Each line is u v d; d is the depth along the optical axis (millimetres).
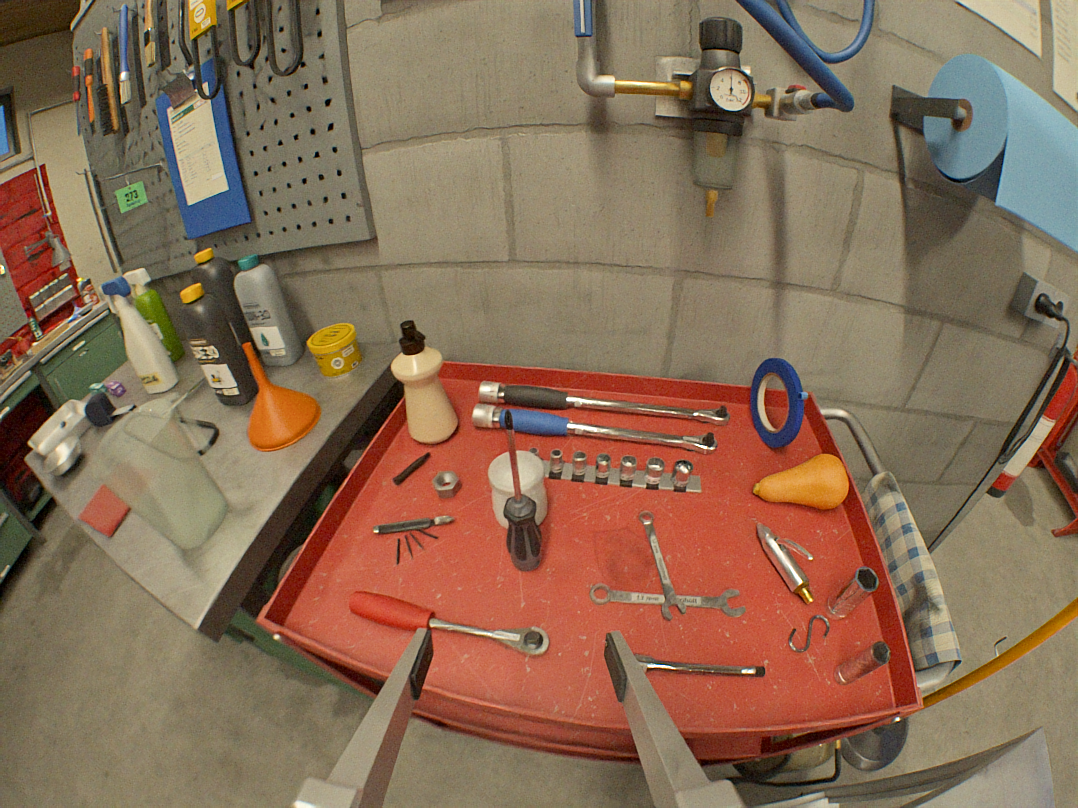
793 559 347
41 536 1025
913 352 499
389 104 444
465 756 773
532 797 686
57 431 527
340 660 291
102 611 898
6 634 553
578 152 458
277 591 325
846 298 491
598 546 409
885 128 323
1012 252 329
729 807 58
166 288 742
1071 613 207
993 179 196
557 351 659
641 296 571
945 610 243
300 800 54
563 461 502
